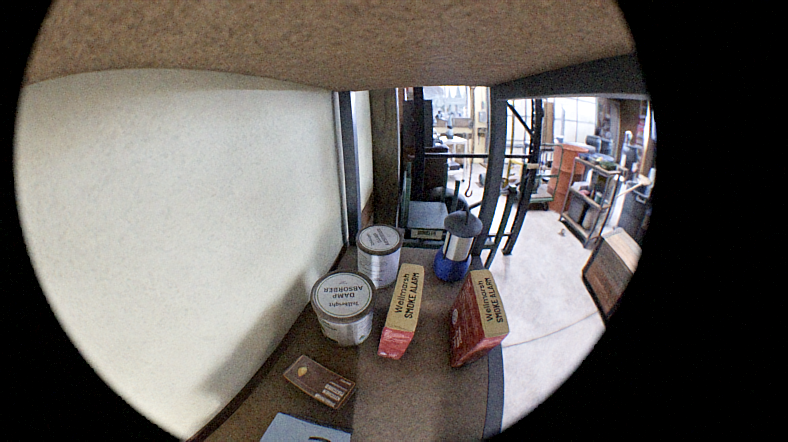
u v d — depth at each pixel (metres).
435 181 1.661
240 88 0.207
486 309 0.145
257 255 0.230
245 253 0.210
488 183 0.362
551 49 0.068
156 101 0.111
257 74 0.199
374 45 0.143
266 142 0.257
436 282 0.355
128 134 0.089
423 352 0.188
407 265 0.283
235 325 0.165
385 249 0.357
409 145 1.705
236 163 0.207
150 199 0.108
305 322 0.295
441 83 0.341
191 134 0.150
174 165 0.133
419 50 0.151
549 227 1.058
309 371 0.164
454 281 0.339
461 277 0.330
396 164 0.928
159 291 0.093
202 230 0.157
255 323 0.199
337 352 0.221
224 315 0.155
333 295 0.253
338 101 0.514
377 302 0.336
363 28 0.109
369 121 0.895
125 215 0.082
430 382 0.121
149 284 0.086
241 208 0.212
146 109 0.103
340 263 0.485
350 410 0.097
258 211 0.240
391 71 0.247
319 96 0.407
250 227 0.224
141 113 0.099
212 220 0.171
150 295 0.082
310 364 0.178
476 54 0.138
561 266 0.569
